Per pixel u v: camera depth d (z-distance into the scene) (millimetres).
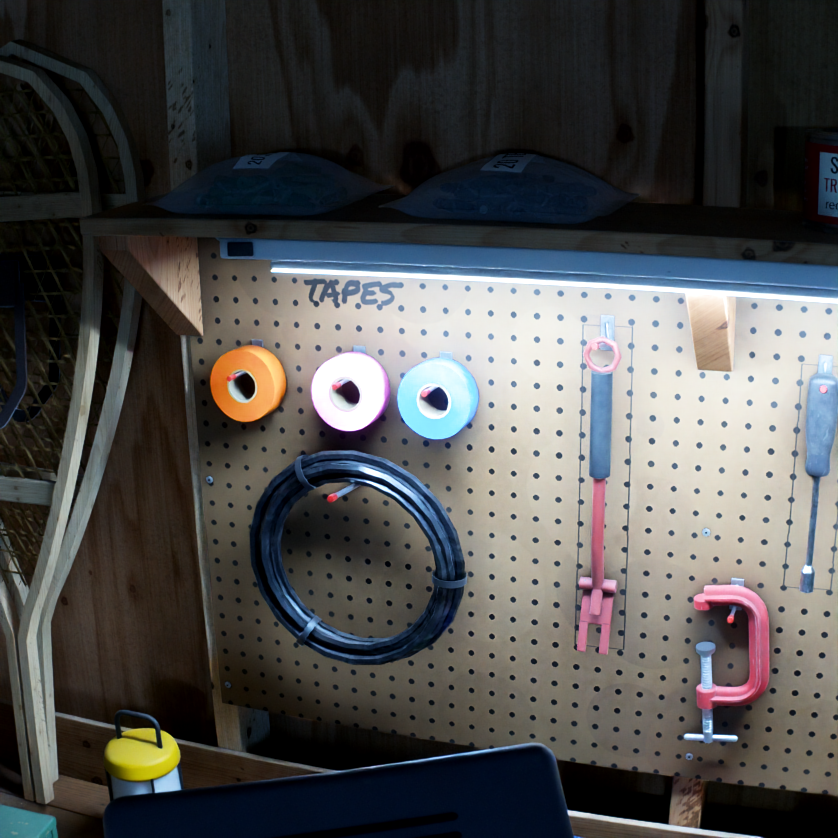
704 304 1156
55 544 1602
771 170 1290
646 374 1306
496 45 1346
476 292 1341
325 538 1496
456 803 496
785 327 1242
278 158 1250
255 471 1500
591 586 1374
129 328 1556
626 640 1406
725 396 1284
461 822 492
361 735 1685
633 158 1336
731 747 1402
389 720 1546
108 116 1504
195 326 1446
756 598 1321
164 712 1792
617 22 1295
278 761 1625
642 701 1422
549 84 1341
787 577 1320
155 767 1500
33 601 1624
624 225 1117
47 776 1685
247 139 1478
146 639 1760
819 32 1228
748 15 1241
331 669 1551
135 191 1521
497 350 1353
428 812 492
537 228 1110
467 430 1393
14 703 1670
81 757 1742
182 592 1712
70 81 1533
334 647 1475
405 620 1493
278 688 1588
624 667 1417
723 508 1321
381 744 1679
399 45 1382
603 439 1303
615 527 1369
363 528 1474
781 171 1287
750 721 1385
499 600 1443
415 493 1387
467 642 1474
